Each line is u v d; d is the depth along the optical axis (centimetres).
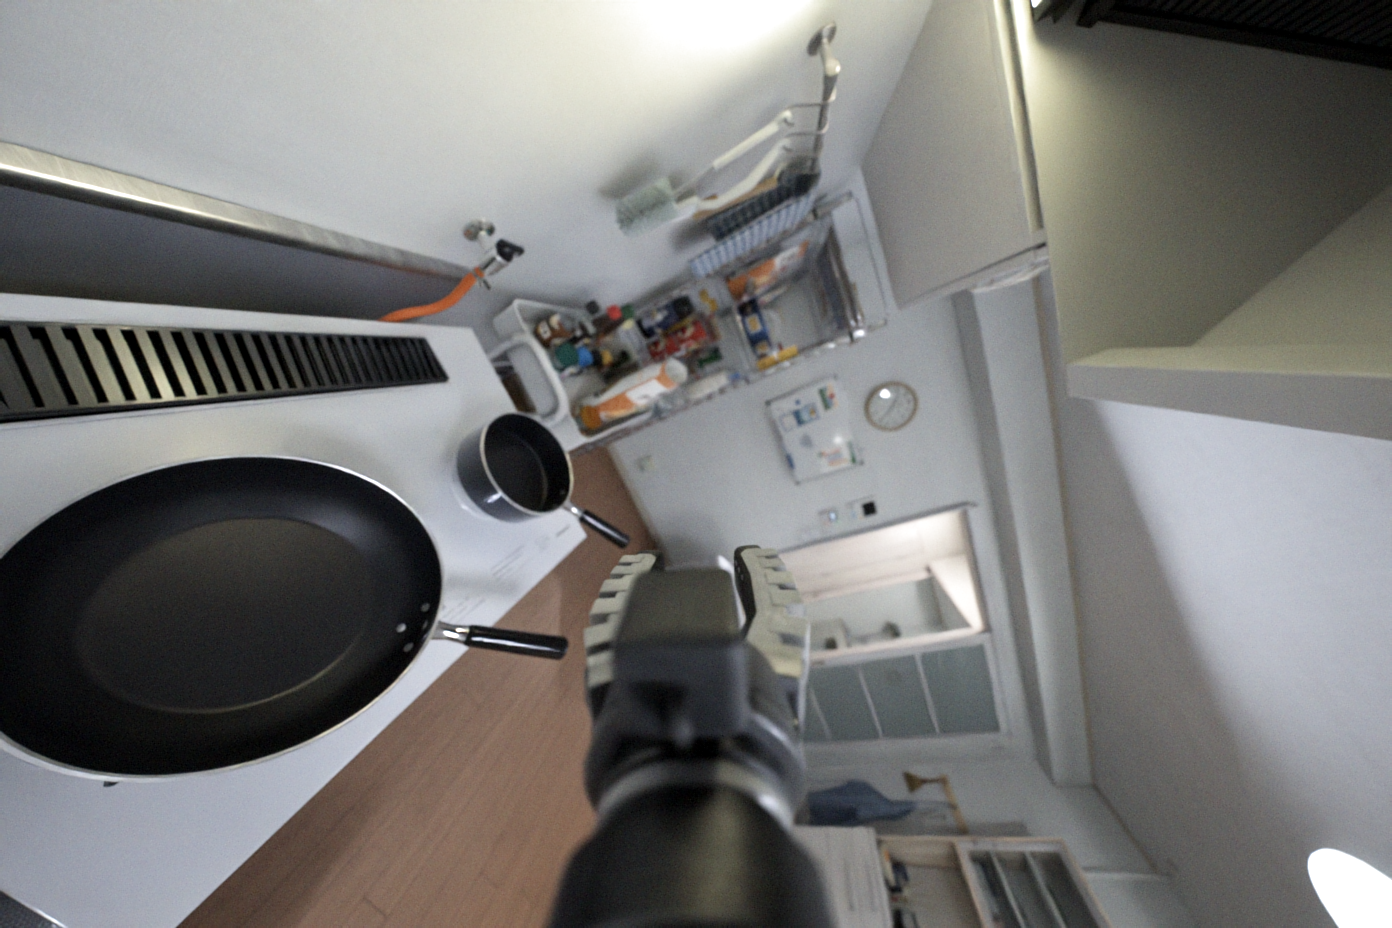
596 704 8.7
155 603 21.8
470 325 77.1
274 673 25.5
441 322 70.0
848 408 194.6
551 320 75.9
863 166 82.0
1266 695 104.5
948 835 234.5
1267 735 107.7
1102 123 35.2
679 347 119.2
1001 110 39.4
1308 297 32.7
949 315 168.5
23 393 21.7
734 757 6.3
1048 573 184.0
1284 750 104.0
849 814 267.6
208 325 30.5
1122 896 185.5
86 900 18.9
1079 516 163.7
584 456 209.7
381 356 43.9
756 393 202.5
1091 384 40.4
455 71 29.3
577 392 88.1
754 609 11.9
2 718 15.4
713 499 233.6
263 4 21.0
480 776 106.4
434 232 46.1
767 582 13.2
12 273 26.9
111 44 19.8
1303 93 31.5
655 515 248.1
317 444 35.4
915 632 558.7
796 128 58.1
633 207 55.8
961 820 239.6
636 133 44.8
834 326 145.8
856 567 358.5
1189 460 105.8
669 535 251.7
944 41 43.9
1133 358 36.4
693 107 44.5
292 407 34.4
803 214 80.4
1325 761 94.0
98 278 30.3
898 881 212.7
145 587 21.6
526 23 28.2
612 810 5.9
